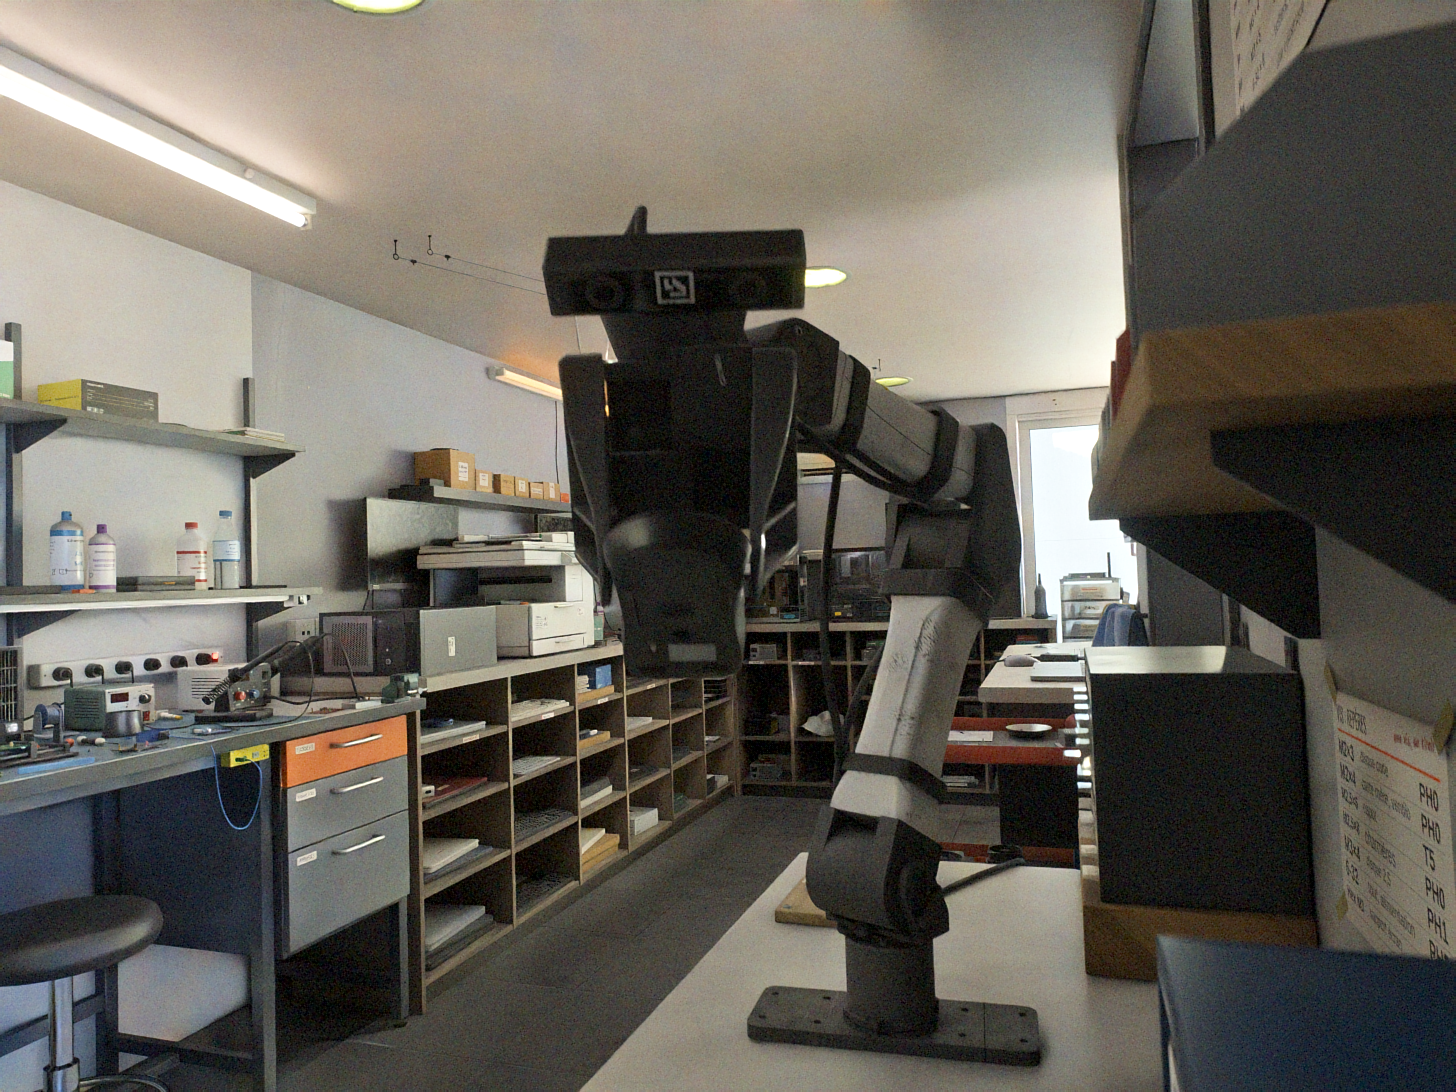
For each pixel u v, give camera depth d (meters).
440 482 3.604
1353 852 0.629
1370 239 0.242
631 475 0.488
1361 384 0.214
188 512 2.762
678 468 0.487
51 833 2.320
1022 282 3.401
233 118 2.047
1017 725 2.435
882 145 2.277
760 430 0.456
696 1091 0.624
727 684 5.428
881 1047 0.666
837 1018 0.697
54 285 2.420
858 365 0.651
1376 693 0.574
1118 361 0.395
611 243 0.466
